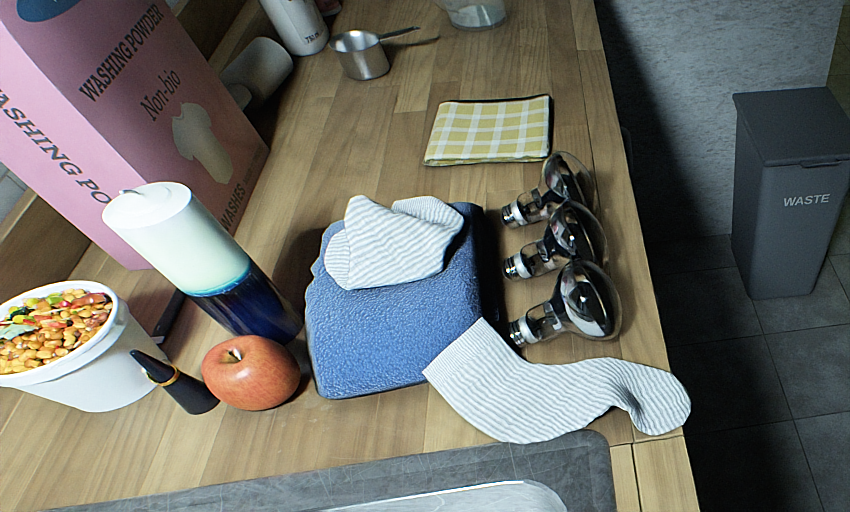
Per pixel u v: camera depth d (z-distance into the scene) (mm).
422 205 516
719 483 1426
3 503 414
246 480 424
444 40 854
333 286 480
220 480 427
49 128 437
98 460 435
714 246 1939
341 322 458
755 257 1628
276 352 444
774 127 1401
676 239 1957
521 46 846
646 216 1849
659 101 1521
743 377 1618
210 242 416
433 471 431
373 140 695
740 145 1547
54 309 428
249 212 611
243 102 698
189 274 418
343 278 476
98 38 457
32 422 454
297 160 668
